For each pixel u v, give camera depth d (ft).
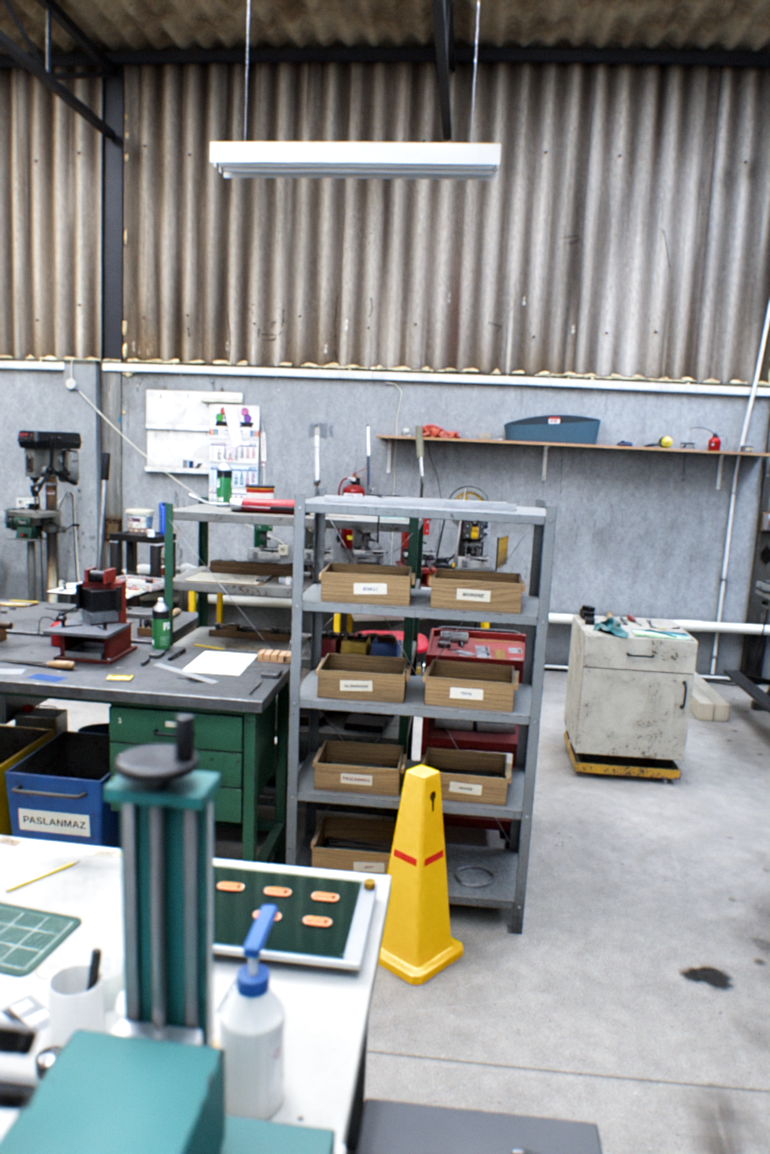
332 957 4.349
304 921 4.637
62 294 20.815
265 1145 2.915
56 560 19.296
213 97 19.606
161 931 2.666
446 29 14.984
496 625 20.866
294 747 9.216
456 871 9.887
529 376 19.794
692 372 19.595
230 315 20.420
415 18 17.433
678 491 19.860
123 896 2.722
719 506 19.813
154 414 20.817
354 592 8.981
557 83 18.871
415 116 19.337
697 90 18.494
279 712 10.280
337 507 8.735
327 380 20.317
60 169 20.288
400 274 19.907
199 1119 2.349
